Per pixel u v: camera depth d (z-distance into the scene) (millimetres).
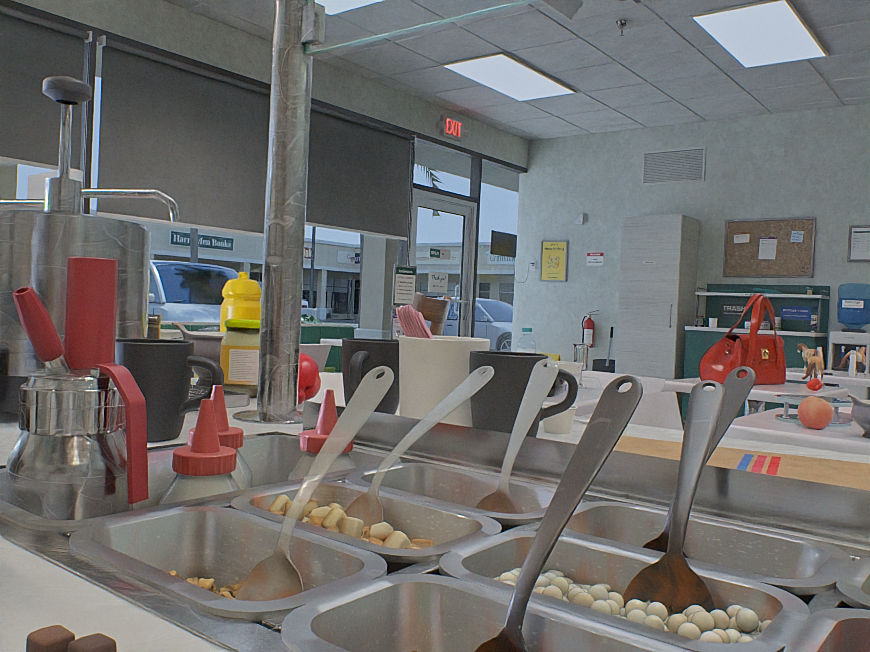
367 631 360
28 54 4407
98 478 513
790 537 489
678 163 7674
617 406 390
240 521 475
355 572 413
